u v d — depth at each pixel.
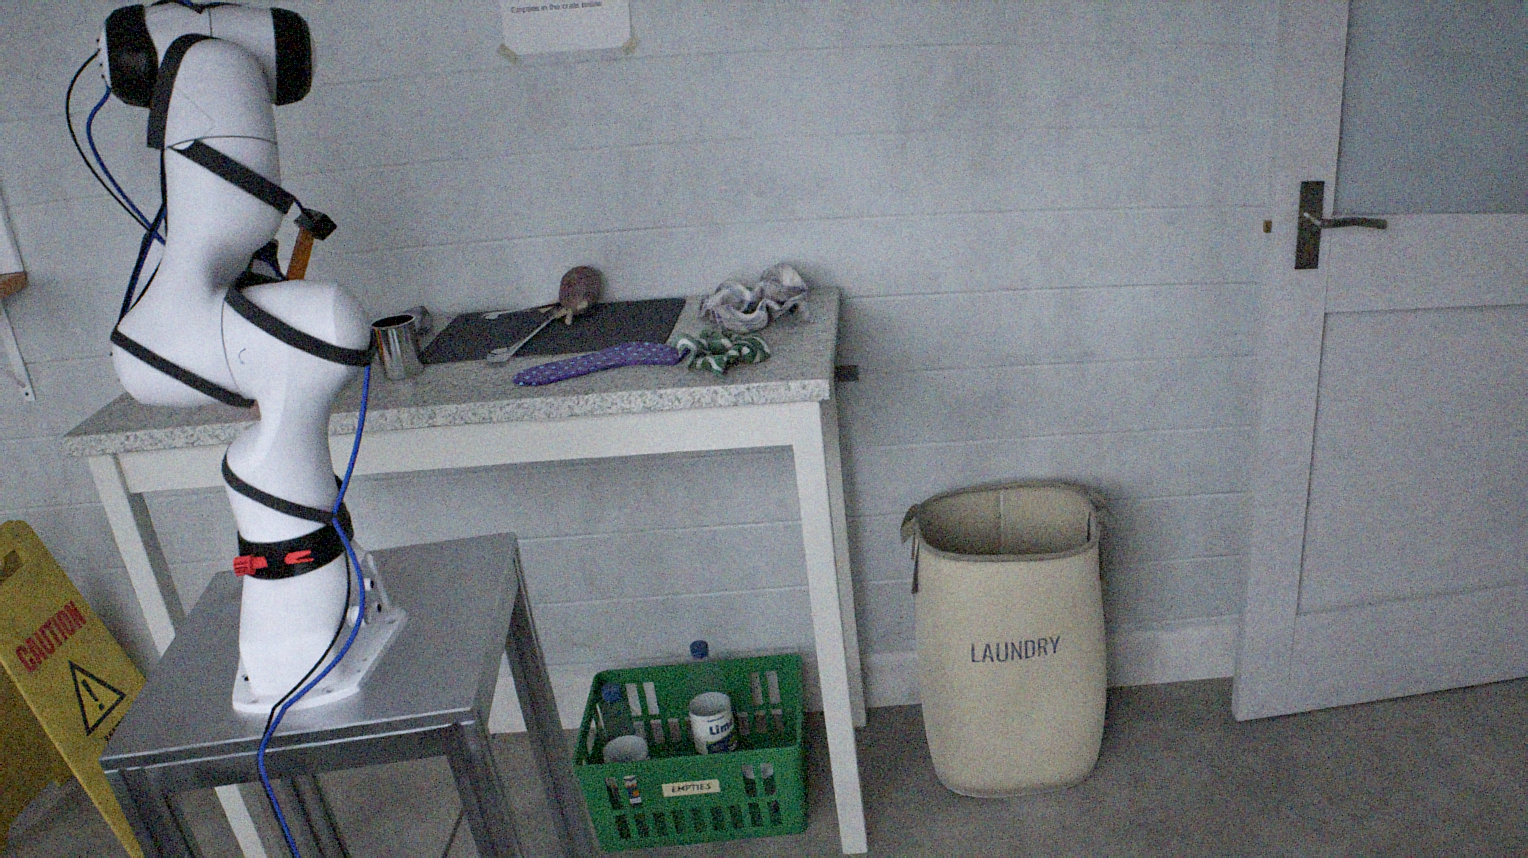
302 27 1.120
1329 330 2.114
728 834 2.095
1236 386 2.314
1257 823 2.185
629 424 1.678
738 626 2.357
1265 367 2.101
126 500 1.560
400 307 1.951
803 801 2.103
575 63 1.836
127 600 2.080
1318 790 2.270
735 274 2.044
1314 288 2.055
